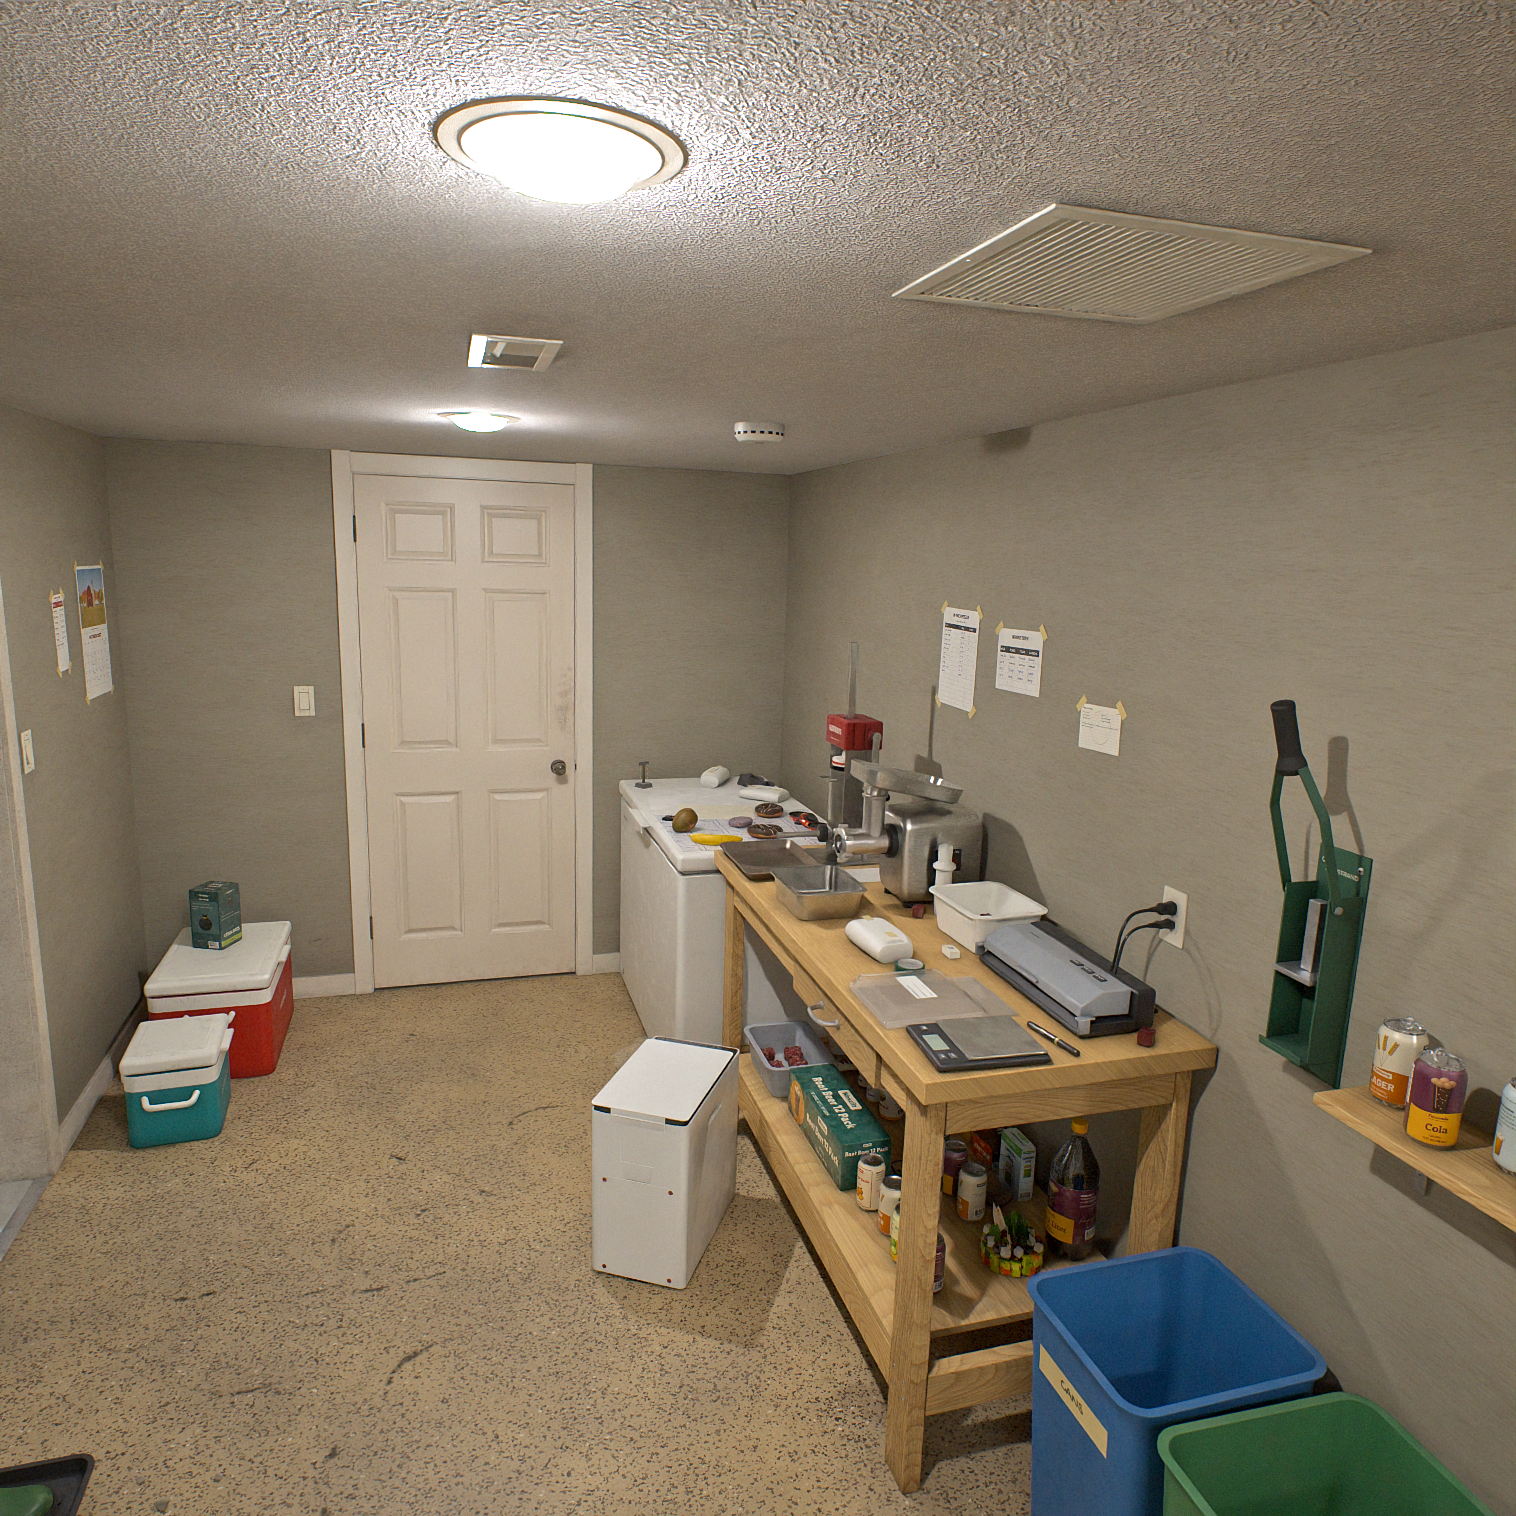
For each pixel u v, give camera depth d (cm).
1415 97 75.8
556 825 437.8
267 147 92.3
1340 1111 154.9
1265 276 121.3
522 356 186.7
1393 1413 166.3
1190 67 72.3
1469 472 149.9
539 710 426.9
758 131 85.5
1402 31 66.7
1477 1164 141.3
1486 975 149.4
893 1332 207.1
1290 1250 186.0
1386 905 165.1
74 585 333.3
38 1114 294.5
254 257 128.3
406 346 182.5
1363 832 168.8
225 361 203.5
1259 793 190.2
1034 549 260.0
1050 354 172.0
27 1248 268.4
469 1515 198.1
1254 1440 161.6
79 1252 267.5
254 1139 320.4
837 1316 253.2
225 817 400.3
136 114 86.0
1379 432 164.0
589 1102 348.0
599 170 87.9
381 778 414.0
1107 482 231.0
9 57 76.4
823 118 82.6
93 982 340.9
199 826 398.3
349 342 180.4
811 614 417.9
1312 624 177.6
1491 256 112.5
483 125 84.9
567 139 84.7
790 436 299.8
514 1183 302.3
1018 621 268.1
